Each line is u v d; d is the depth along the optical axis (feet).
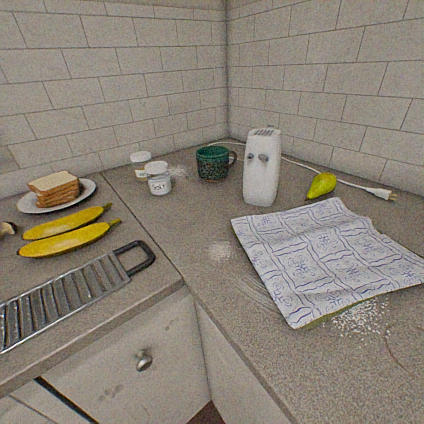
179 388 2.114
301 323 0.969
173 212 1.853
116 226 1.731
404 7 1.545
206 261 1.377
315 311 0.990
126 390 1.590
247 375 1.273
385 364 0.875
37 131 2.162
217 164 2.126
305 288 1.112
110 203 1.907
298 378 0.852
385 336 0.960
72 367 1.187
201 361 2.150
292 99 2.468
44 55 1.968
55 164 2.366
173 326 1.597
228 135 3.587
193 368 2.109
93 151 2.531
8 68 1.874
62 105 2.190
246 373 1.274
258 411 1.364
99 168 2.648
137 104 2.595
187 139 3.190
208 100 3.123
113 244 1.555
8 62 1.859
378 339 0.953
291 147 2.713
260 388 1.177
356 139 2.100
